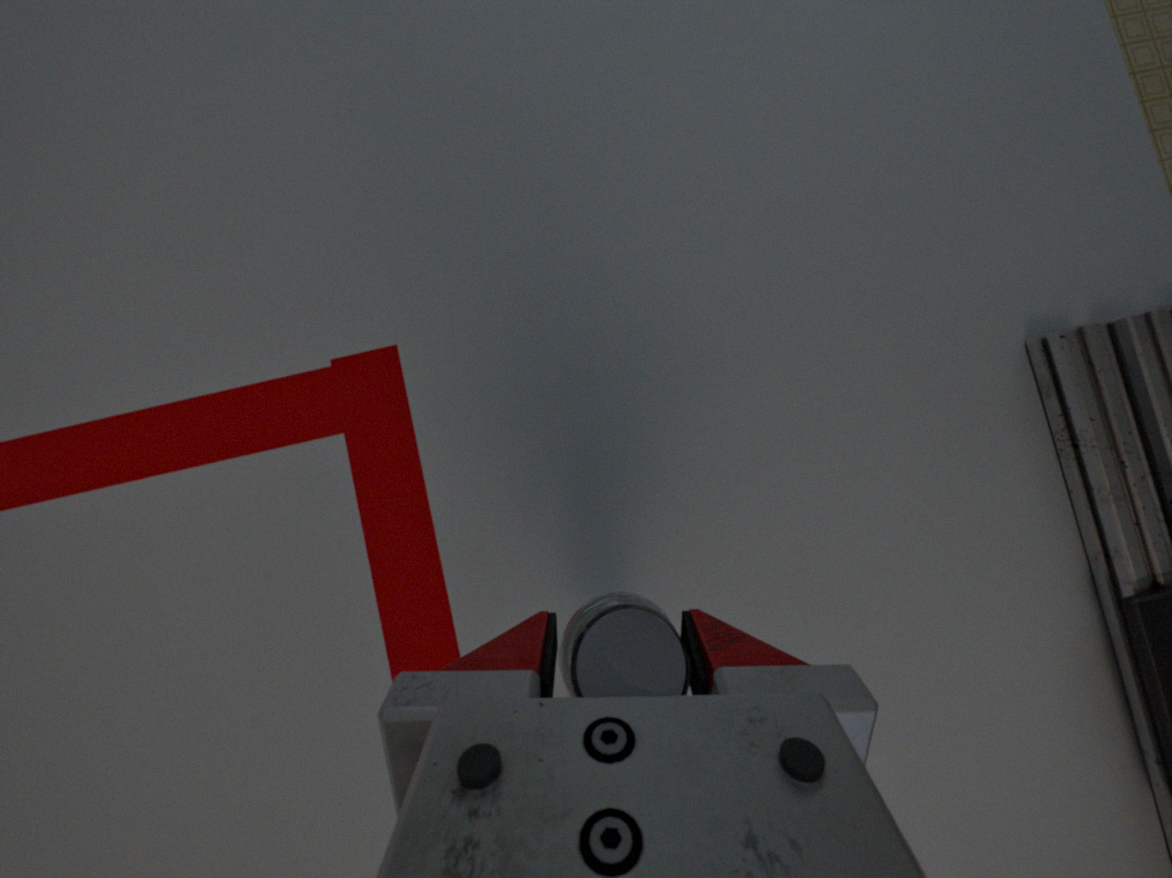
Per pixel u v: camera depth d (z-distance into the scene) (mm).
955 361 246
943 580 238
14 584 242
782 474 243
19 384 249
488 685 96
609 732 74
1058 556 239
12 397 248
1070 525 240
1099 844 230
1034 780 232
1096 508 231
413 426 245
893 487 242
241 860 232
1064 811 231
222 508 244
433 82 258
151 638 240
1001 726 234
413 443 245
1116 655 234
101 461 245
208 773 235
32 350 250
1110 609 232
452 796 65
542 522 242
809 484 242
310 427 246
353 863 232
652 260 250
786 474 242
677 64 257
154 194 255
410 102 257
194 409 247
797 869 57
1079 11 258
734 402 245
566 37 259
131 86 259
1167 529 231
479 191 254
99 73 260
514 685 96
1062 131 253
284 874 232
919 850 230
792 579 239
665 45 258
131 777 235
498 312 249
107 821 234
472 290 250
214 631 240
